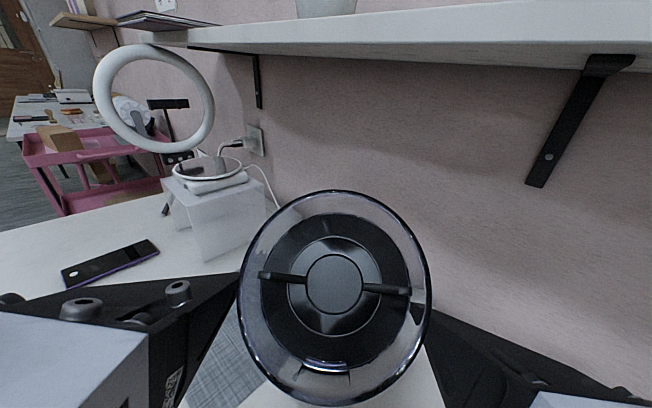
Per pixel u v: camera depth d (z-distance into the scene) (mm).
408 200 440
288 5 479
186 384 68
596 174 265
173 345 58
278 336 102
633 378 303
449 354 84
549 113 274
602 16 110
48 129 1070
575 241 296
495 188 337
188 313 61
